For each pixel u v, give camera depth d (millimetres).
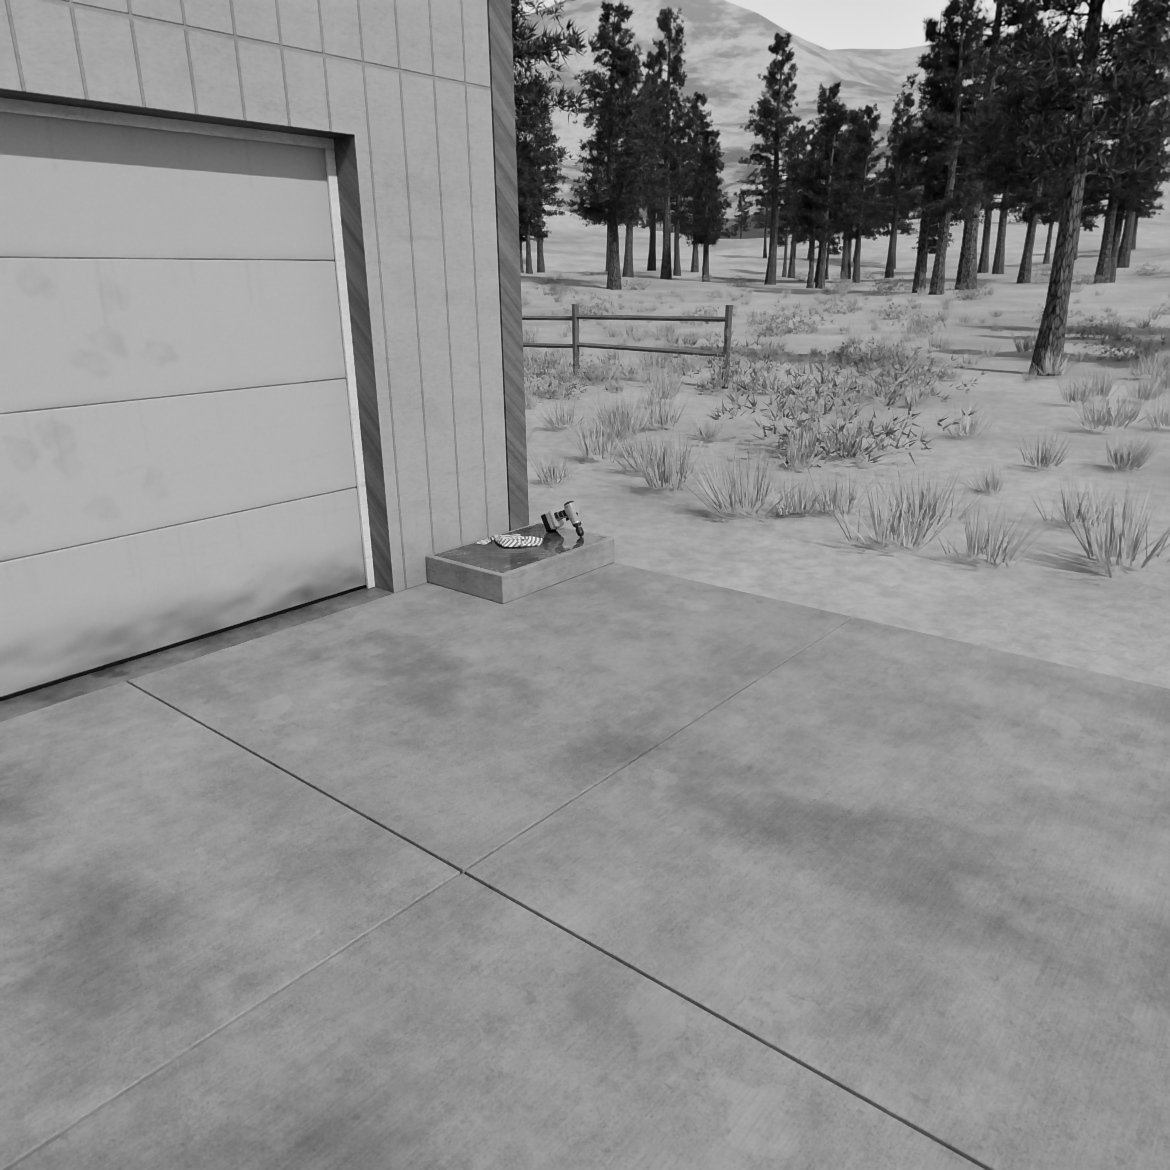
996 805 2743
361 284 4242
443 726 3279
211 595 4110
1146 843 2550
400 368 4454
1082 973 2079
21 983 2093
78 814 2762
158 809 2783
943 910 2292
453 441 4812
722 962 2128
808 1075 1823
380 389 4387
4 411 3334
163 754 3110
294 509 4352
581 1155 1663
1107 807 2725
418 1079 1826
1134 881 2391
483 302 4783
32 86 3055
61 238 3367
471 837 2620
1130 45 13013
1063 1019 1952
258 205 3921
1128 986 2039
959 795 2798
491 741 3167
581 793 2845
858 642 3981
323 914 2309
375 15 3978
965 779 2887
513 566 4605
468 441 4895
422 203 4363
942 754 3039
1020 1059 1854
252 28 3580
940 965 2109
